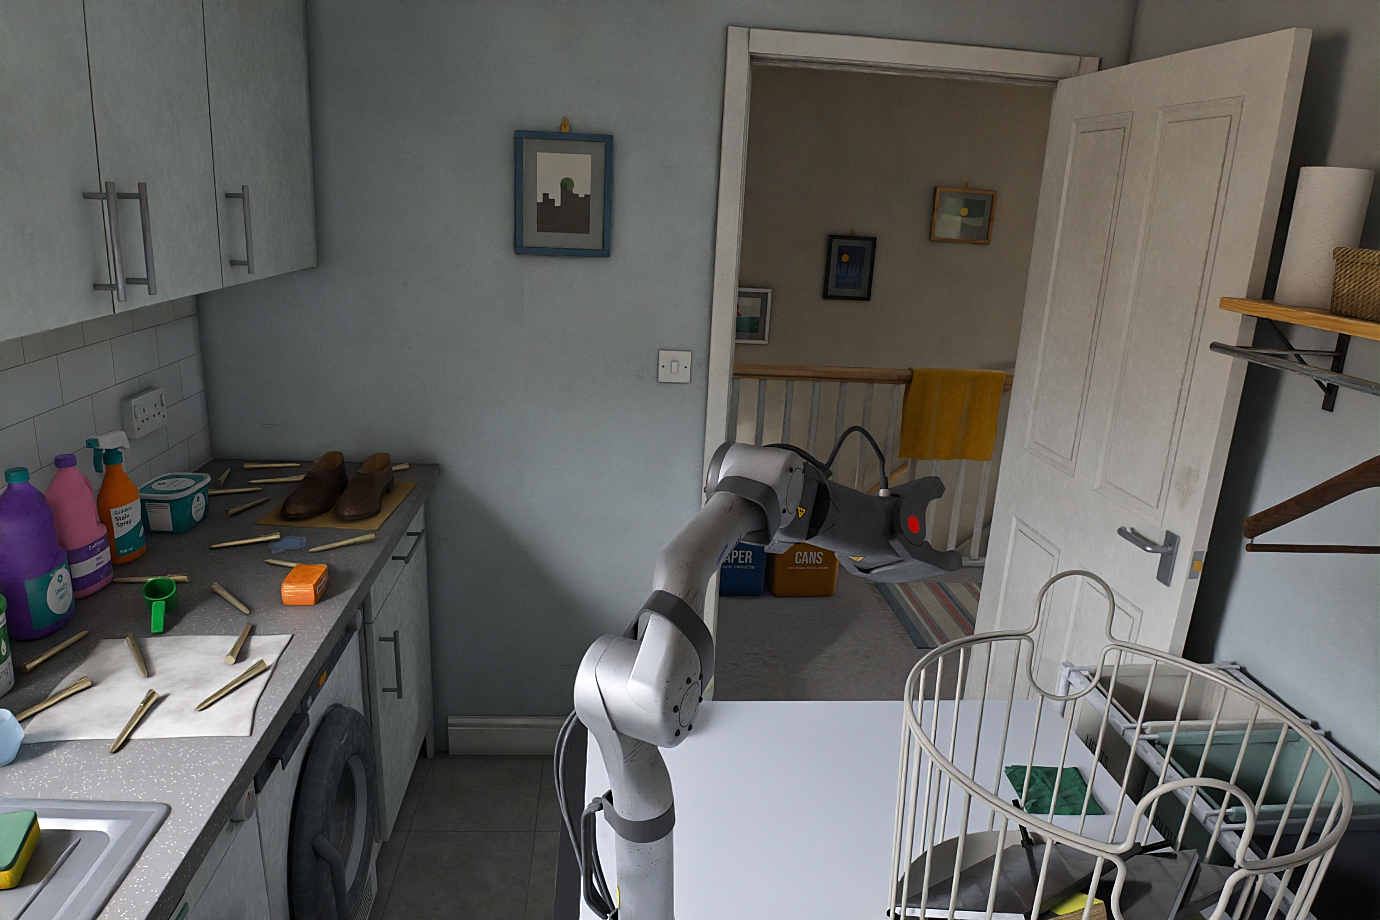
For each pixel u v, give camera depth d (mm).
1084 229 2158
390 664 2100
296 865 1500
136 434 1946
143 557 1744
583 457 2477
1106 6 2237
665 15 2168
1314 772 1532
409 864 2237
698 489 2530
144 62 1370
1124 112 1986
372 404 2389
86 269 1241
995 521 2614
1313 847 677
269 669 1364
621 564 2578
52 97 1140
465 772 2616
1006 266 4931
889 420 4132
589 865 724
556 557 2556
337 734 1650
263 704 1273
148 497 1827
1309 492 1171
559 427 2448
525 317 2355
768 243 4797
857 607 3855
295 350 2332
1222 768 1568
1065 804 1243
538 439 2453
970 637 1011
